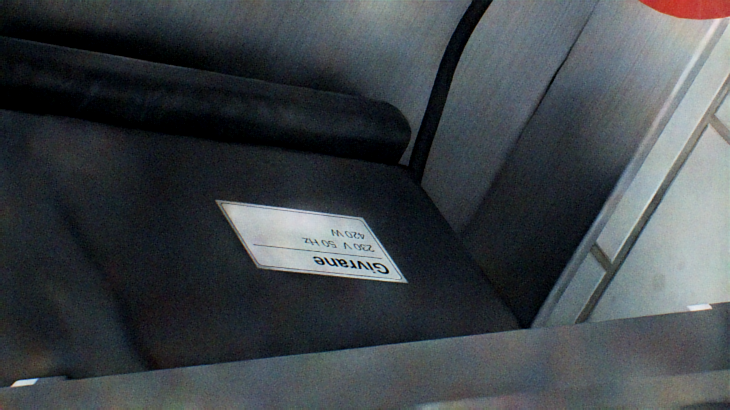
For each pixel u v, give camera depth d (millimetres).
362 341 650
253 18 751
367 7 774
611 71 821
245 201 688
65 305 605
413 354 226
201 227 660
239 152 714
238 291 639
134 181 664
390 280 690
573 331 229
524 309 842
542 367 218
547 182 841
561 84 842
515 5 811
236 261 653
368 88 800
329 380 220
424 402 210
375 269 692
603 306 817
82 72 688
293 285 658
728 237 772
